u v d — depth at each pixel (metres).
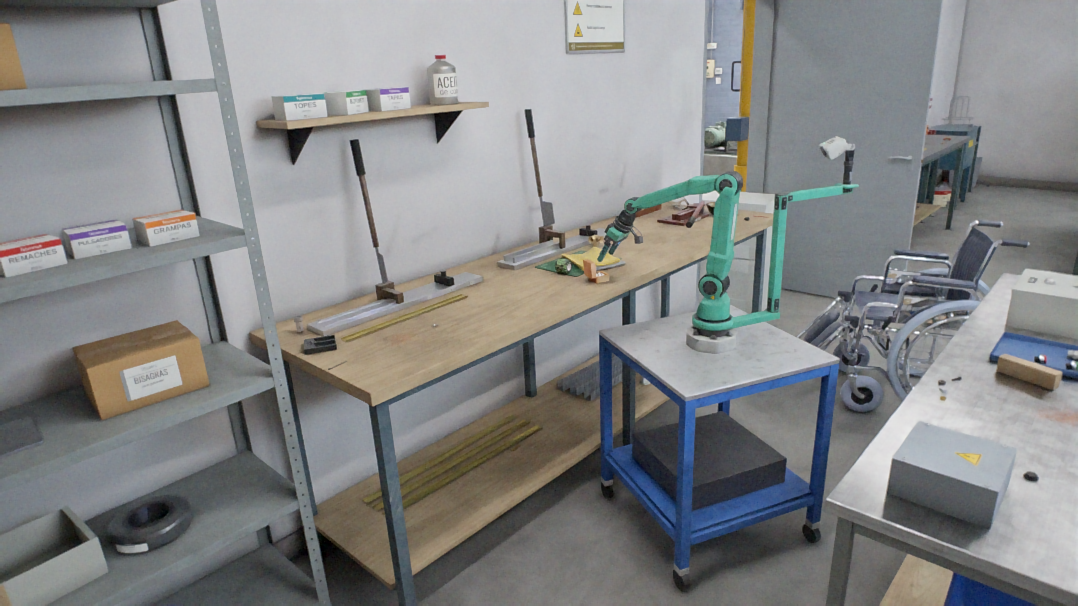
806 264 4.824
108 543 1.801
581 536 2.499
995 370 1.775
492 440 2.828
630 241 3.009
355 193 2.354
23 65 1.601
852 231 4.548
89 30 1.686
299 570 2.218
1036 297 1.973
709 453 2.411
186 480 2.075
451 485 2.537
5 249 1.402
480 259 2.840
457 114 2.447
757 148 4.867
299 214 2.214
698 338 2.256
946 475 1.218
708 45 10.318
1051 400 1.611
